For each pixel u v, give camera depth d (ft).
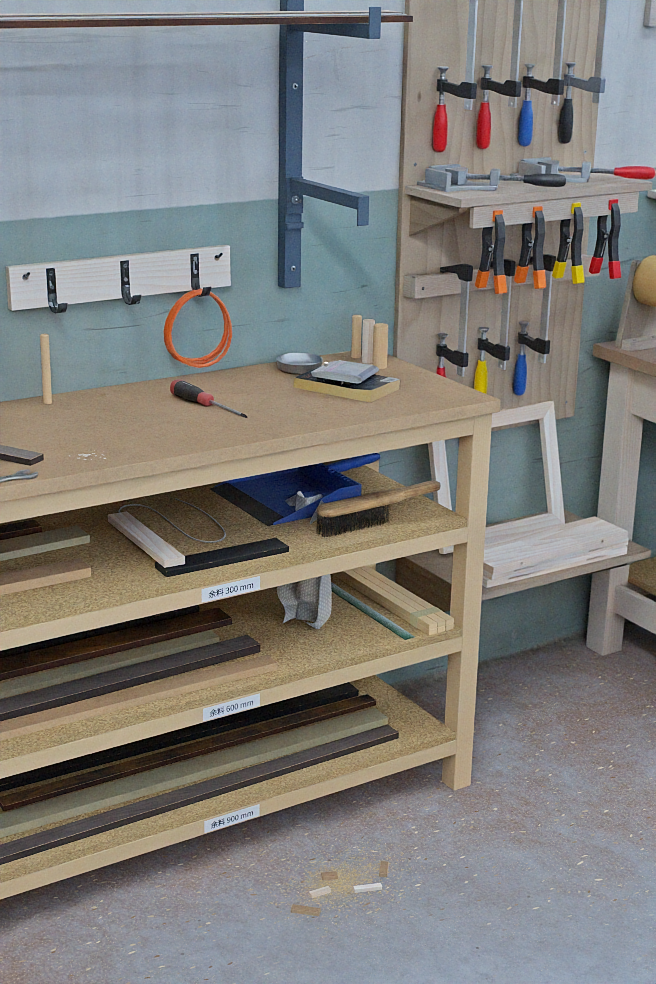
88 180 9.161
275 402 9.373
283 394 9.542
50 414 9.056
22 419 8.953
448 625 9.953
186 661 9.340
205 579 8.768
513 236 10.993
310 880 9.404
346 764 9.846
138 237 9.455
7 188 8.905
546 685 11.936
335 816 10.096
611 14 10.929
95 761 9.752
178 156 9.433
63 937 8.825
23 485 7.912
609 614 12.330
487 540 11.374
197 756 9.909
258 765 9.720
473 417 9.483
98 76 8.995
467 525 9.747
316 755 9.852
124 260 9.379
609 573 12.191
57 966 8.576
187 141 9.435
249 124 9.631
